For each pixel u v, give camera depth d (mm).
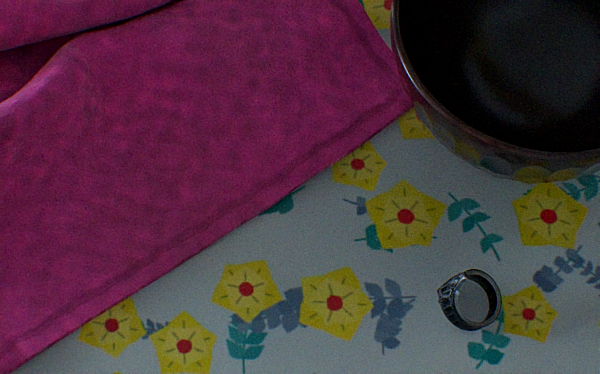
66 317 656
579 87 706
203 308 666
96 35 694
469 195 699
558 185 704
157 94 701
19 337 650
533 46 714
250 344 660
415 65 683
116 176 688
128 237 675
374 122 709
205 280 672
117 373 650
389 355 662
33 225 674
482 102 705
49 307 658
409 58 678
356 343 663
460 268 682
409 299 674
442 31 700
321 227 687
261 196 688
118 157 692
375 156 705
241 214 683
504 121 703
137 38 696
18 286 661
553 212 698
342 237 685
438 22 698
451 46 704
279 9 718
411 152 707
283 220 687
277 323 665
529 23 713
